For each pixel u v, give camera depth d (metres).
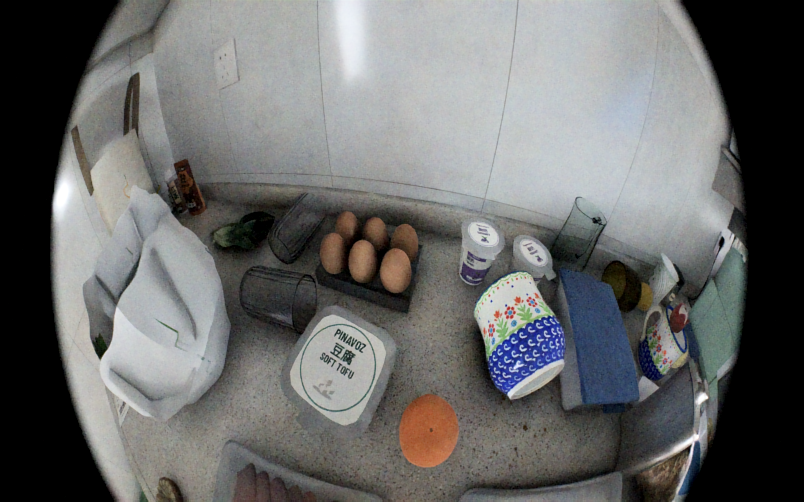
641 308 0.244
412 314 0.281
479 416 0.194
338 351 0.200
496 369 0.179
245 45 0.237
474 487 0.144
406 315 0.280
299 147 0.358
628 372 0.139
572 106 0.213
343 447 0.172
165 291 0.105
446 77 0.249
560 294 0.302
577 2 0.116
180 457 0.102
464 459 0.165
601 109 0.192
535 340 0.157
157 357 0.082
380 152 0.339
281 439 0.166
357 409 0.165
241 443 0.150
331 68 0.266
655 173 0.186
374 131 0.319
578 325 0.195
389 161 0.346
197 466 0.108
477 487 0.144
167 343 0.094
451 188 0.351
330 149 0.352
